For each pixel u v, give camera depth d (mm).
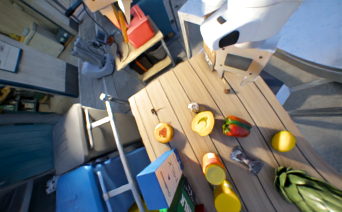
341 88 753
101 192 488
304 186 190
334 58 281
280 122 283
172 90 436
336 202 163
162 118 431
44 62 1732
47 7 2397
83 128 576
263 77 794
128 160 812
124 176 690
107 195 466
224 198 247
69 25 2826
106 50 2088
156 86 467
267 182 269
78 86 2297
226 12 117
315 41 302
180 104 413
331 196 170
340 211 158
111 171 619
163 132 398
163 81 458
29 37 2621
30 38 2644
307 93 822
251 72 191
